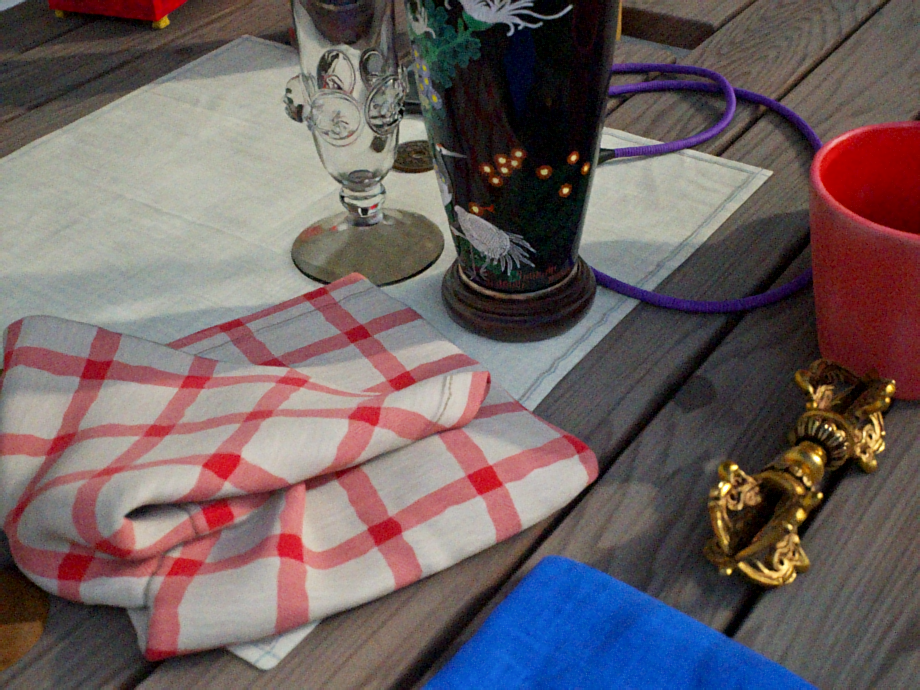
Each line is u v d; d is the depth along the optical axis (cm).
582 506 54.0
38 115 87.5
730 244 69.9
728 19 95.9
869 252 53.3
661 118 82.4
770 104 82.2
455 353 62.1
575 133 56.8
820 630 48.0
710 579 50.3
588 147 58.1
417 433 54.2
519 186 57.7
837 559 50.8
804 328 63.3
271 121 84.6
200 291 68.4
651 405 59.5
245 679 47.5
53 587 50.5
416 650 48.2
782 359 61.4
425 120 58.8
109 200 77.1
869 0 96.2
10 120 87.9
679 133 80.6
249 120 84.9
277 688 47.1
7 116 87.9
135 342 60.7
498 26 52.5
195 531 50.2
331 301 66.2
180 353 61.0
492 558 51.8
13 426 56.6
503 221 59.2
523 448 54.0
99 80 91.7
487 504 52.0
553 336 63.6
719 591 49.8
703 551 50.7
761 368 60.9
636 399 59.5
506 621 47.1
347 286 67.0
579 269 64.7
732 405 58.8
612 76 87.8
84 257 72.0
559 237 60.6
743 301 64.4
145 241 72.9
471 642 46.5
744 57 89.2
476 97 54.9
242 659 48.3
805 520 54.3
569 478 53.1
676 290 66.6
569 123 56.2
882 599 49.0
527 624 47.1
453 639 49.9
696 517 53.1
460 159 57.7
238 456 50.2
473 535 51.2
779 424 57.6
